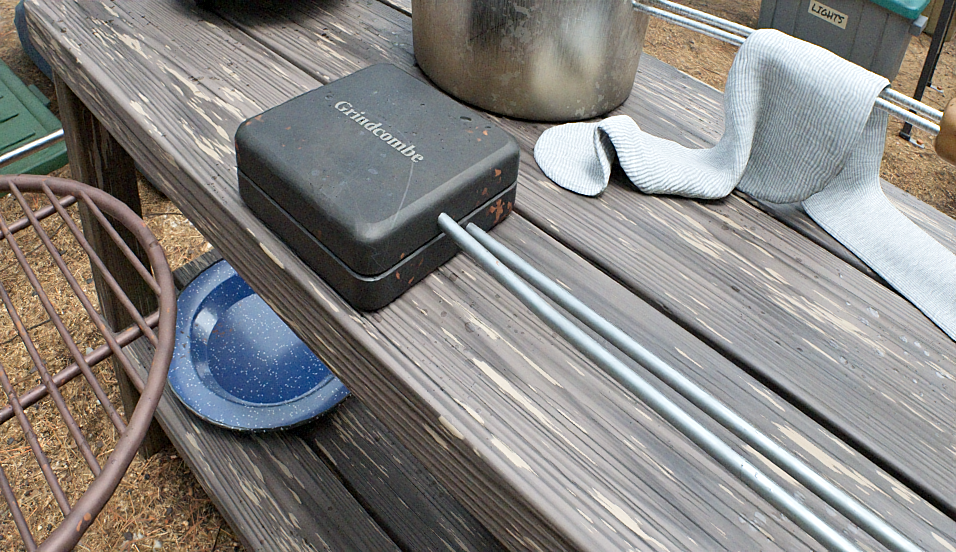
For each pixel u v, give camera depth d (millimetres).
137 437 288
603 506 273
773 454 281
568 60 473
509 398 311
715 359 341
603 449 294
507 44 468
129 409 799
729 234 423
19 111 1378
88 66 510
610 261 390
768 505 279
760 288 387
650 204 438
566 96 489
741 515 274
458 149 379
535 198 429
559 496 275
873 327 371
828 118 394
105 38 549
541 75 477
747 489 284
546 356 332
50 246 377
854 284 399
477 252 337
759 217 442
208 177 412
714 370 335
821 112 397
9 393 295
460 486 307
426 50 518
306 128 380
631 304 365
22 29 1529
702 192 440
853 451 303
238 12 605
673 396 320
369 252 321
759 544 265
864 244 426
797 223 442
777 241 424
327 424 679
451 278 366
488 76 486
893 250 425
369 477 640
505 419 302
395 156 367
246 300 789
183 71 513
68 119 616
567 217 418
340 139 375
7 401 862
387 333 332
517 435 296
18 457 803
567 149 469
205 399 657
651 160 442
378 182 348
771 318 368
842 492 266
